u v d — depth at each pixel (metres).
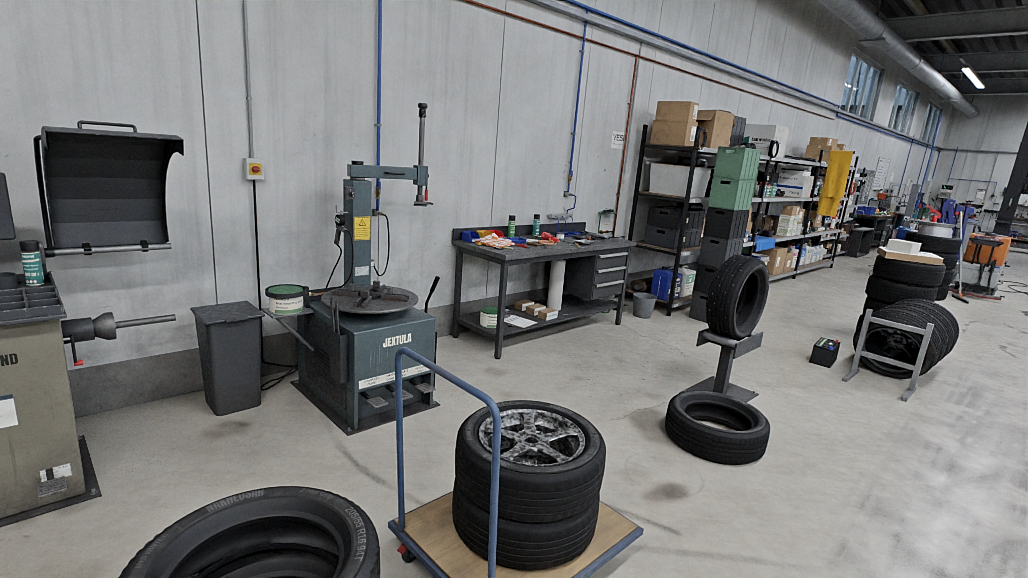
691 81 6.656
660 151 6.552
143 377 3.232
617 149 5.944
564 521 1.990
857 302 7.554
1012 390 4.730
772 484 2.996
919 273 5.385
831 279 9.061
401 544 2.313
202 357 3.204
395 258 4.272
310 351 3.476
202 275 3.323
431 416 3.408
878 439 3.623
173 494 2.497
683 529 2.564
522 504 1.901
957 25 9.978
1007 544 2.662
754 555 2.433
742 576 2.302
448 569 1.980
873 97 12.343
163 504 2.427
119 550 2.150
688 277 6.387
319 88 3.542
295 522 1.705
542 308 5.065
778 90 8.363
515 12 4.511
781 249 8.250
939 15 10.143
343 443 3.027
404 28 3.856
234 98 3.211
